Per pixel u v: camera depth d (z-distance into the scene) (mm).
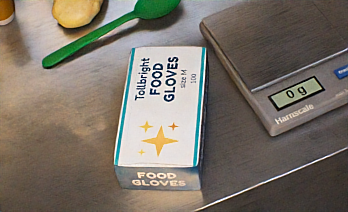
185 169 1004
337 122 1094
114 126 1132
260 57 1136
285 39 1153
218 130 1108
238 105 1132
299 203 1182
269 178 1048
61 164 1100
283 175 1050
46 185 1079
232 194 1039
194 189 1045
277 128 1068
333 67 1120
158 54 1126
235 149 1084
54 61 1218
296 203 1178
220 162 1073
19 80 1210
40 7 1312
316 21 1170
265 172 1055
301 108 1080
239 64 1132
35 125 1149
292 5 1197
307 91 1095
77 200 1059
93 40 1231
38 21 1290
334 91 1092
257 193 1059
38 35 1269
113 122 1137
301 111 1077
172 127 1040
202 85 1080
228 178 1055
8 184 1087
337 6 1239
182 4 1277
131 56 1130
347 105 1111
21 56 1243
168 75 1099
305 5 1194
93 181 1076
